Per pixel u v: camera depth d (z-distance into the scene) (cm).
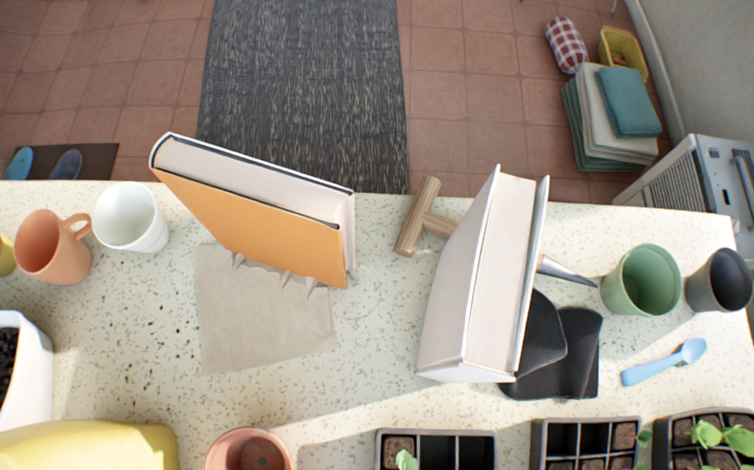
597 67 145.0
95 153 143.6
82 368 51.5
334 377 53.0
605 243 60.1
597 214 61.4
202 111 150.3
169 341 53.5
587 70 144.4
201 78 155.3
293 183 35.7
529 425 52.1
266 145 147.1
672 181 109.9
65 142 145.4
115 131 147.3
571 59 154.2
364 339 54.6
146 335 53.5
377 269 57.5
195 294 55.5
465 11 170.6
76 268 51.4
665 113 158.9
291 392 52.2
